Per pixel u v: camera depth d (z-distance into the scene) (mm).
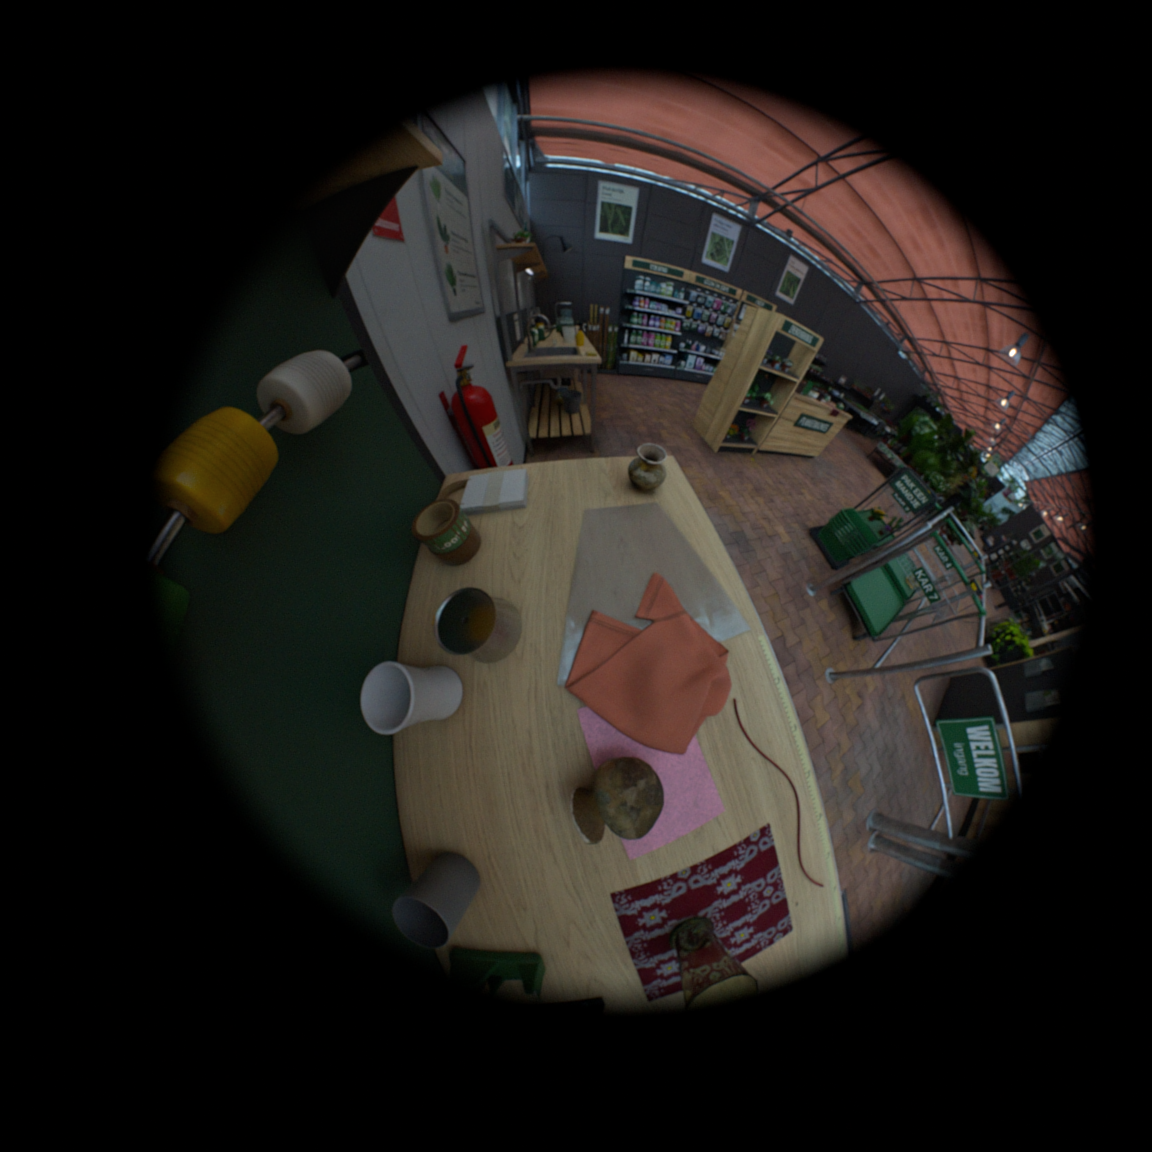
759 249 2030
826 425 2257
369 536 253
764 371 1829
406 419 342
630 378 3675
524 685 287
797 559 1637
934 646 1204
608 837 174
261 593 81
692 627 353
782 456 2712
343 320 135
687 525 509
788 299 2804
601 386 3236
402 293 261
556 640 333
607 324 2979
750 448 2482
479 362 809
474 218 410
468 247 454
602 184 1195
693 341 3602
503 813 175
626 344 3276
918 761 605
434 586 348
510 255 673
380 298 209
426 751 199
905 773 585
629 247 2074
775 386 1956
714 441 2371
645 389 3381
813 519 1994
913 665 581
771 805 198
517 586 376
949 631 1318
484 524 441
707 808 202
